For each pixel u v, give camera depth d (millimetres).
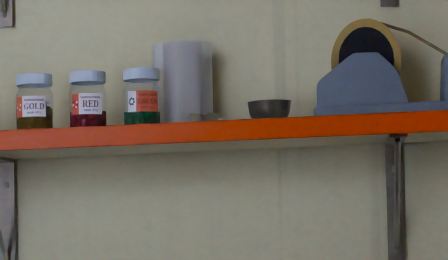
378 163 1670
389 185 1658
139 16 1716
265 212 1682
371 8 1684
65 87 1720
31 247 1711
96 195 1707
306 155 1681
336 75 1532
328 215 1673
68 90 1719
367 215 1668
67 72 1721
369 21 1553
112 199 1704
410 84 1672
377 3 1683
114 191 1704
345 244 1668
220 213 1688
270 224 1680
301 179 1679
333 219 1672
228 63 1699
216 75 1700
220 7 1705
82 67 1719
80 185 1710
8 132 1520
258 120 1490
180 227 1692
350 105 1526
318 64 1686
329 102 1531
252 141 1545
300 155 1681
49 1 1730
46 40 1727
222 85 1698
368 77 1528
